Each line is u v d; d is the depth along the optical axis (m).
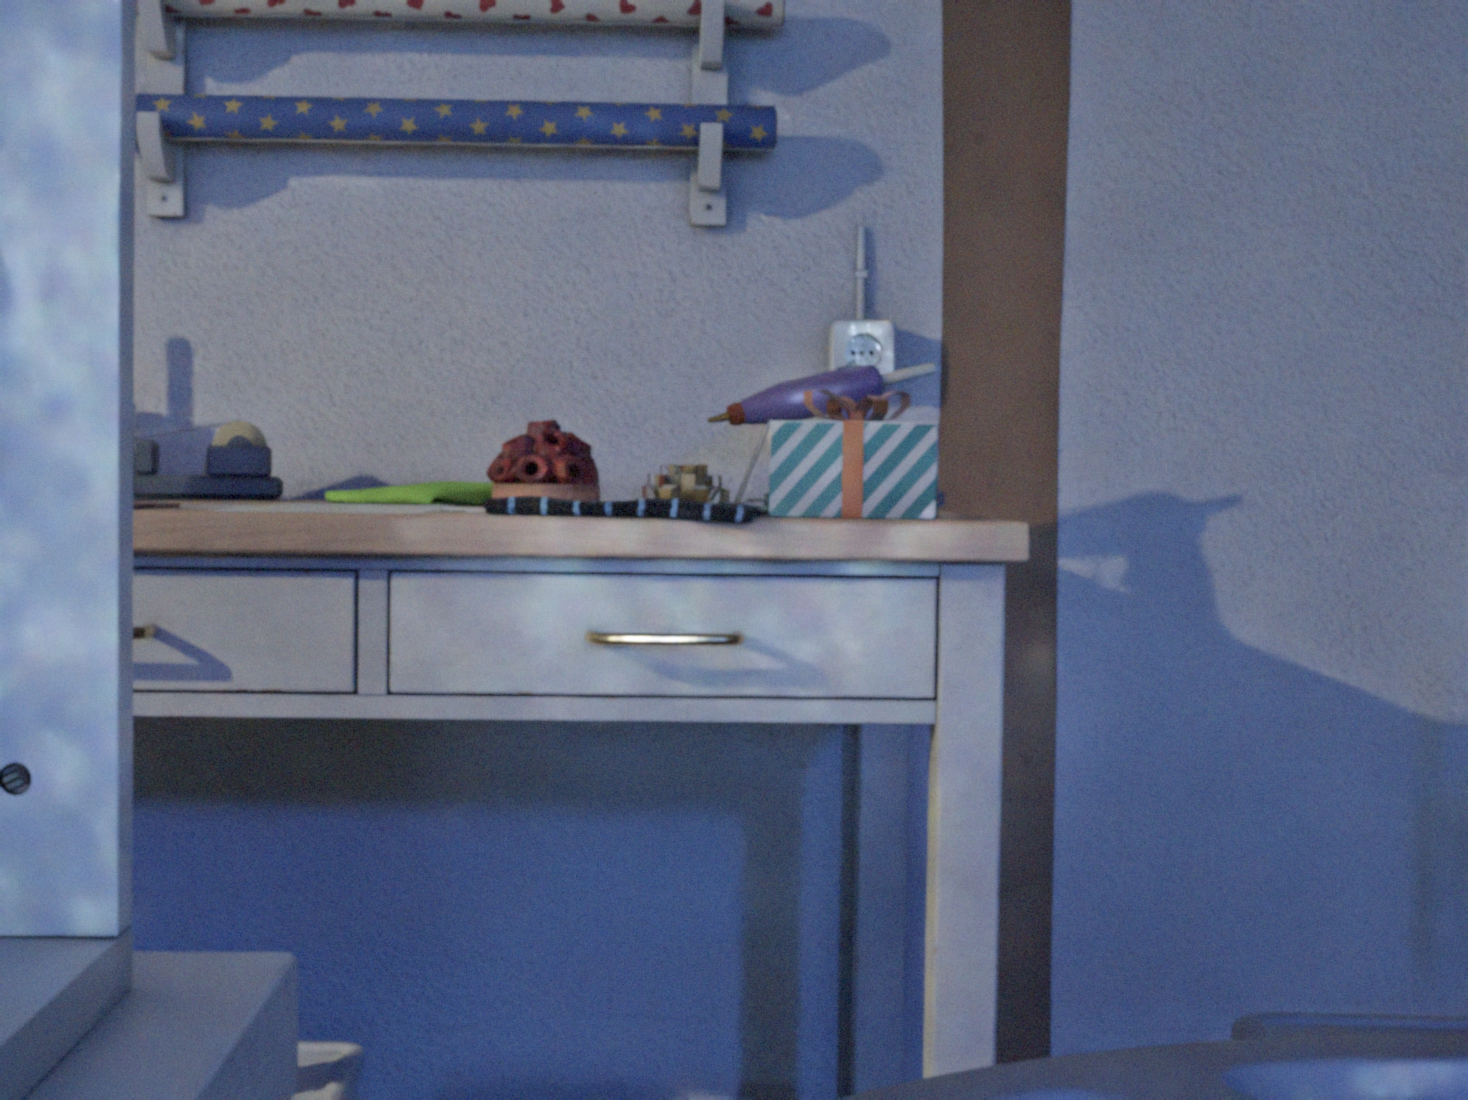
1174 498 2.334
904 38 2.302
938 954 1.683
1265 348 2.332
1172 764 2.345
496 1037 2.326
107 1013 0.530
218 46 2.272
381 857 2.314
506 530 1.635
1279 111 2.322
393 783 2.311
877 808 2.257
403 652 1.660
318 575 1.655
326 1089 1.892
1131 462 2.330
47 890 0.539
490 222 2.292
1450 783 2.359
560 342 2.300
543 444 1.942
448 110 2.206
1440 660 2.353
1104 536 2.332
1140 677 2.340
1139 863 2.348
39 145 0.531
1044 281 2.317
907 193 2.309
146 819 2.301
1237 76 2.319
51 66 0.531
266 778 2.305
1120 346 2.325
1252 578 2.341
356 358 2.291
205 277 2.281
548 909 2.323
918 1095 0.549
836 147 2.304
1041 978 2.347
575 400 2.303
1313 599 2.345
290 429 2.291
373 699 1.662
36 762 0.537
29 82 0.531
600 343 2.302
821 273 2.308
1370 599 2.347
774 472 1.713
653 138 2.221
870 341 2.287
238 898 2.309
